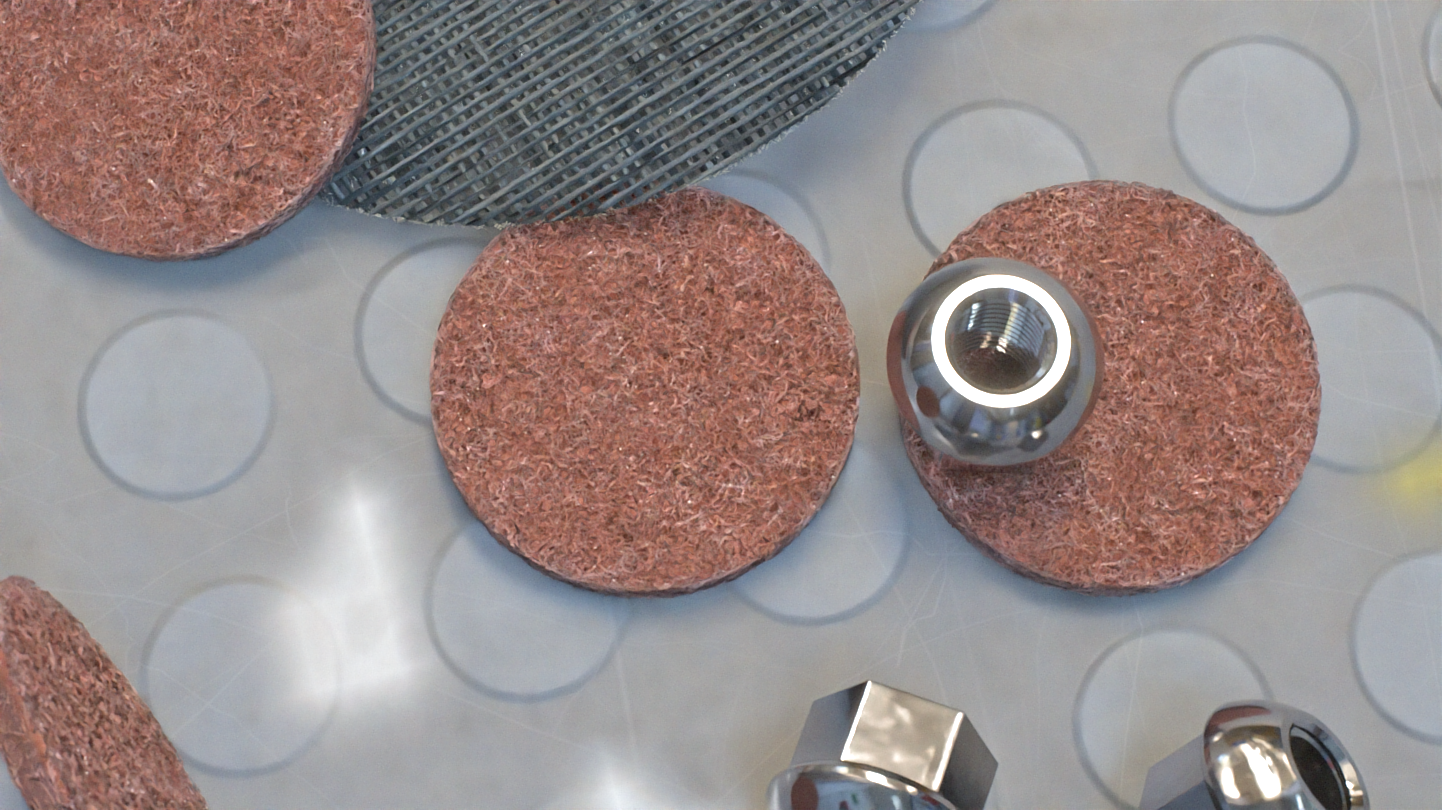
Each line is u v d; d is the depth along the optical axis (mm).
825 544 357
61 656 324
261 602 354
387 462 360
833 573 356
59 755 301
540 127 373
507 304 361
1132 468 355
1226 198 371
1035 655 353
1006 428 337
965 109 374
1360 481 360
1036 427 338
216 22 364
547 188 370
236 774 348
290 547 356
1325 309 366
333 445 360
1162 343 359
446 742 349
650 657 352
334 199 370
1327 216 370
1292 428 356
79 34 366
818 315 360
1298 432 356
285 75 362
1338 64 376
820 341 359
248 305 366
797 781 328
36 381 362
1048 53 376
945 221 369
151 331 364
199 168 362
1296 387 357
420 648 353
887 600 355
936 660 353
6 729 300
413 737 349
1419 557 357
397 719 350
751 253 362
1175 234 363
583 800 347
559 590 355
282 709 350
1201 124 374
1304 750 335
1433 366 364
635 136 361
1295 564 356
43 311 365
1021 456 340
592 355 358
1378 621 354
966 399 337
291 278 367
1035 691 352
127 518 357
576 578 350
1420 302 367
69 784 298
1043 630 354
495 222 369
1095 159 372
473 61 365
